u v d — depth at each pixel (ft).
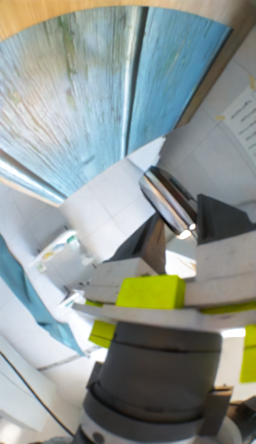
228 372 2.003
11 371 1.679
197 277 0.195
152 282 0.196
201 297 0.167
